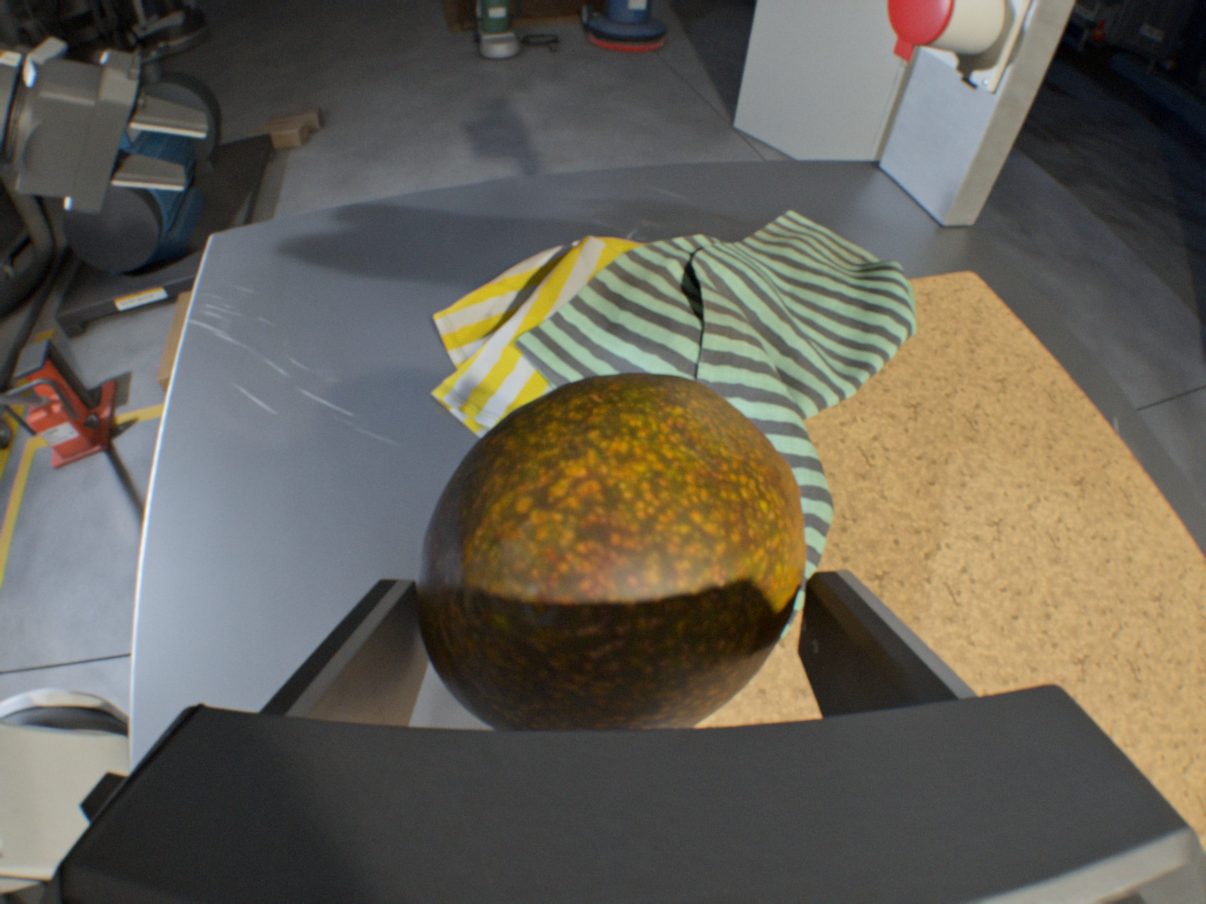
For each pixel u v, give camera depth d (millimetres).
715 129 2252
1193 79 5951
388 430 296
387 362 322
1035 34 312
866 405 321
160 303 1501
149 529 252
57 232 1741
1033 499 291
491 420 294
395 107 2265
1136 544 276
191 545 249
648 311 310
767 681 231
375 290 358
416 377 317
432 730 51
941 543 272
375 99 2321
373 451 288
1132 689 227
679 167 468
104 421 1225
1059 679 231
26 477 1128
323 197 1828
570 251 363
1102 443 320
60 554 1030
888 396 327
